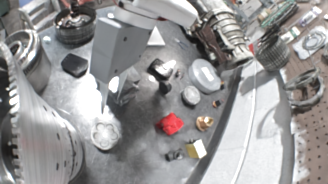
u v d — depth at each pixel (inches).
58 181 4.18
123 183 13.08
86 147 13.17
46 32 15.87
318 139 4.41
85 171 11.64
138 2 2.94
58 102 13.55
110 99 17.60
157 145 17.69
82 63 16.46
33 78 9.99
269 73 21.46
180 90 24.38
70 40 17.00
